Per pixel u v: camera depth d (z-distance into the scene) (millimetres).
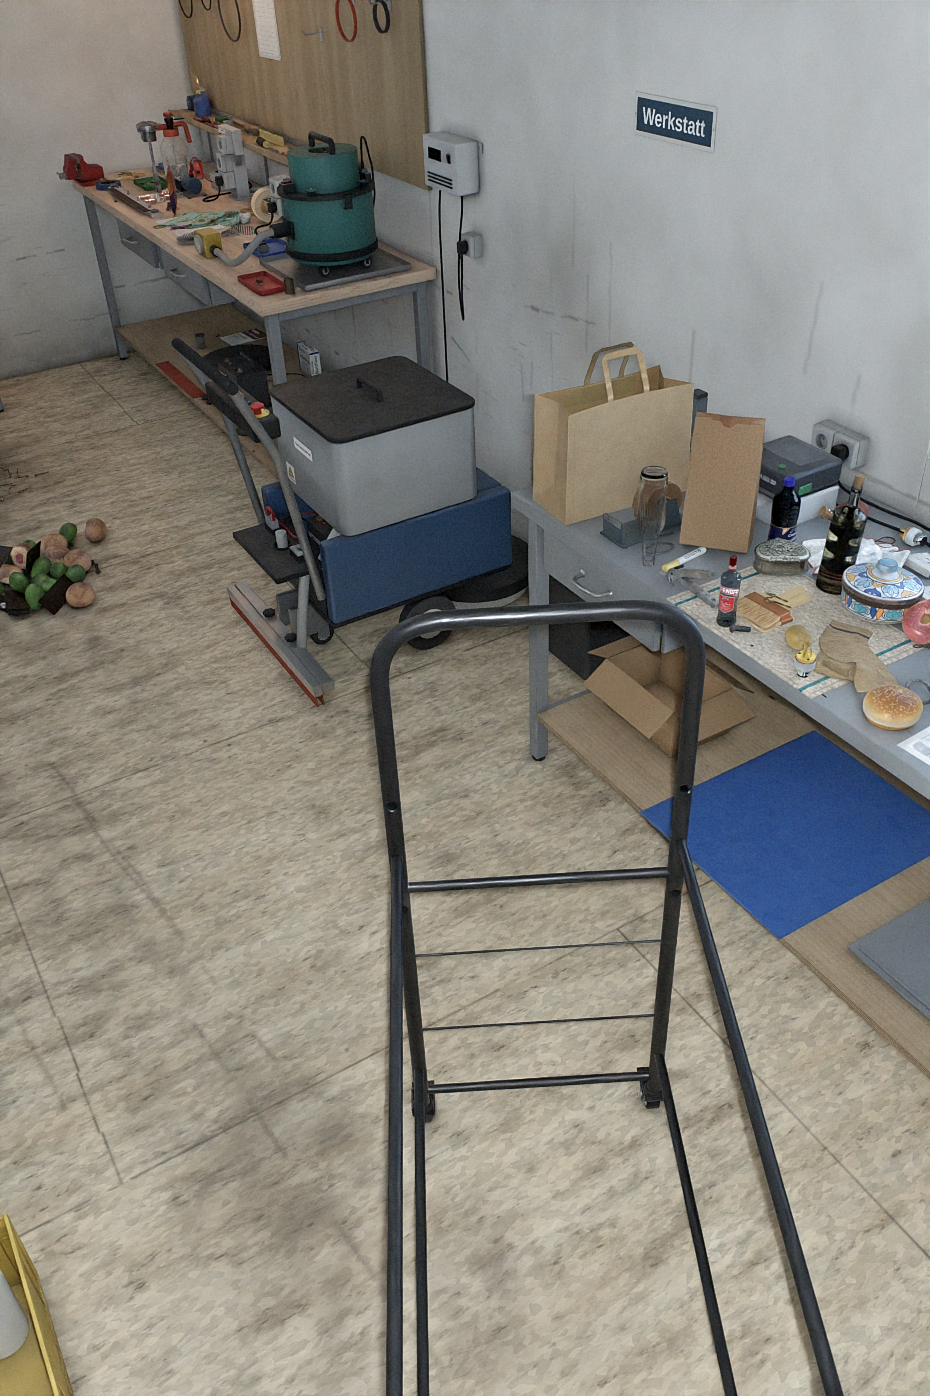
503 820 3155
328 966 2766
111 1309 2131
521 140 3539
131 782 3344
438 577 3693
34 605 4108
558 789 3249
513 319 3920
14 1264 2130
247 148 5020
